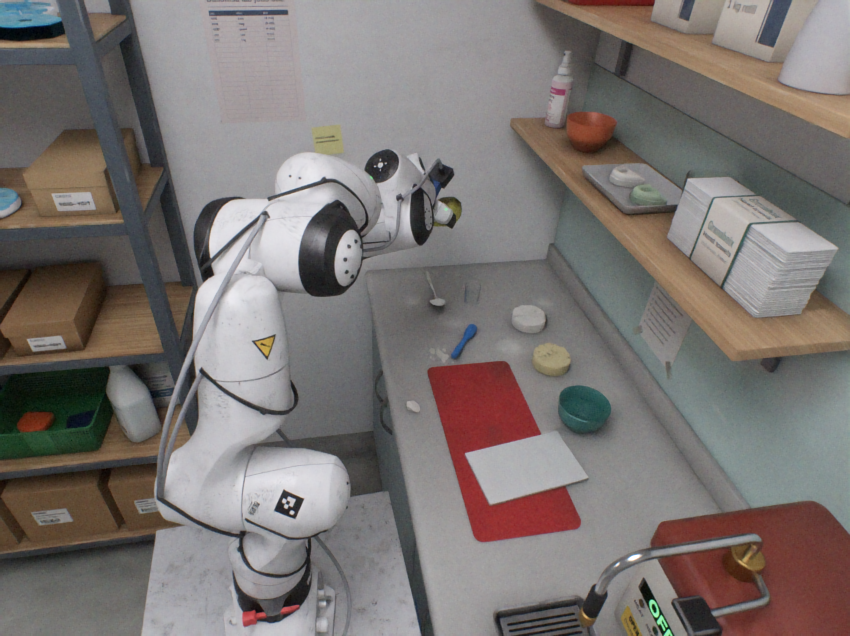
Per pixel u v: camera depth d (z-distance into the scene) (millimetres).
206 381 634
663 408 1244
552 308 1607
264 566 766
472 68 1426
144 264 1231
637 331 1353
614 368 1407
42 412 1670
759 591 656
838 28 589
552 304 1623
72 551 1899
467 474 1128
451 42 1380
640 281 1324
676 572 718
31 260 1536
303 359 1913
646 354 1322
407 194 985
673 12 916
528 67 1449
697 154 1095
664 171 1201
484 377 1359
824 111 580
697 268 892
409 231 1003
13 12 1081
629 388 1350
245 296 607
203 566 1003
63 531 1770
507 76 1453
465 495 1088
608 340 1463
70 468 1570
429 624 1090
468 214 1681
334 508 710
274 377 648
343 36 1332
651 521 1060
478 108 1491
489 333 1505
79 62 978
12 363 1334
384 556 1029
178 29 1266
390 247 1038
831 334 763
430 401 1294
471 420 1246
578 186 1136
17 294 1418
